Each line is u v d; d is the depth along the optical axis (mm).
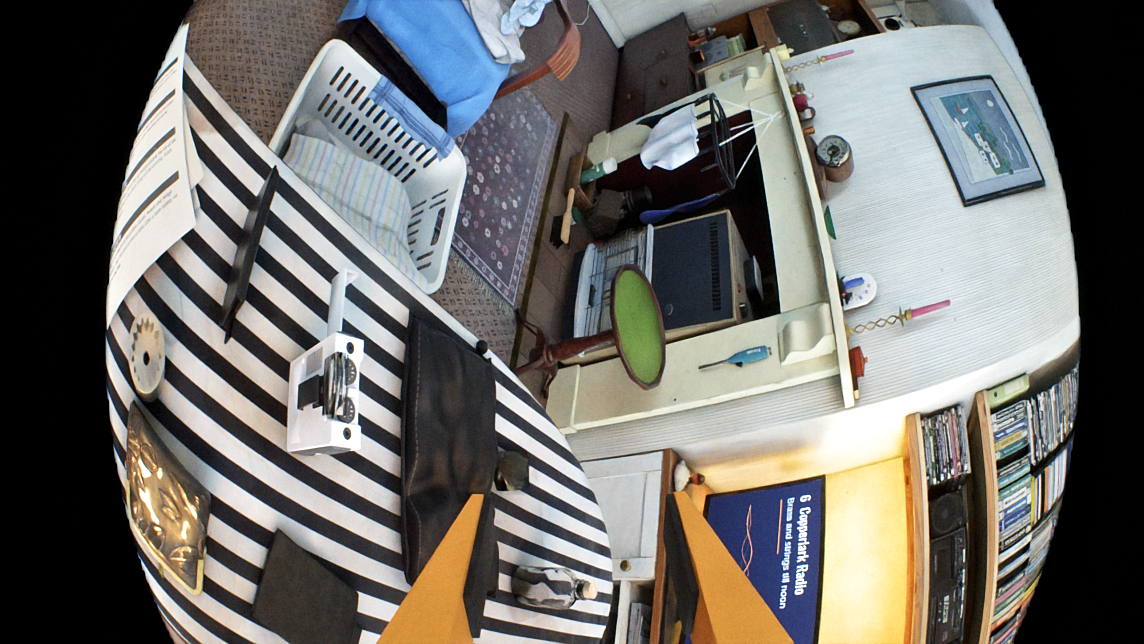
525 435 567
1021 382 913
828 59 1765
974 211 1119
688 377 1550
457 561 95
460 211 1611
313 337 348
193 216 235
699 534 104
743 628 77
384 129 1188
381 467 388
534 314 1884
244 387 281
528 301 1865
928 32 1492
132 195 155
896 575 1251
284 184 332
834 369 1257
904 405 1154
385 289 425
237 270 248
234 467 260
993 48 1147
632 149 2289
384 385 408
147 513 150
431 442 403
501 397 543
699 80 2559
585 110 2586
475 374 465
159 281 207
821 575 1123
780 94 1846
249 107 892
